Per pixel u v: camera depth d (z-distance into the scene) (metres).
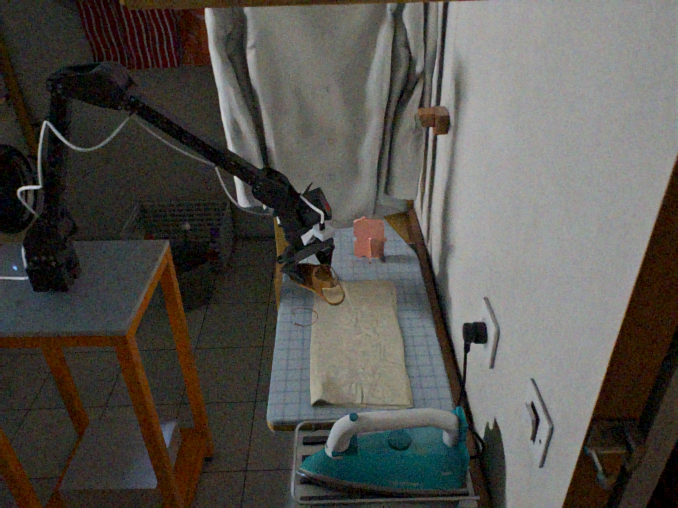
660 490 1.909
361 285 1.414
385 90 1.305
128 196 3.114
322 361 1.199
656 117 0.442
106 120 2.876
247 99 1.326
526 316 0.758
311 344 1.244
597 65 0.537
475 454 1.040
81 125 2.888
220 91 1.301
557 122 0.635
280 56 1.258
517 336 0.799
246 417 2.194
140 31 2.471
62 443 2.115
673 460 2.003
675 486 1.921
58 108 1.184
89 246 1.541
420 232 1.677
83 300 1.346
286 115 1.336
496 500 0.937
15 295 1.368
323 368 1.182
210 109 2.854
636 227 0.475
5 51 2.660
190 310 2.738
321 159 1.412
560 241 0.636
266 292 2.842
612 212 0.515
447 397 1.113
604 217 0.530
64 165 1.239
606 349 0.534
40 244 1.305
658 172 0.441
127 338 1.270
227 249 3.039
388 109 1.341
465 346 0.952
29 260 1.330
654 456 0.600
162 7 0.652
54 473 2.011
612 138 0.511
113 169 3.024
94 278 1.419
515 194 0.789
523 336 0.773
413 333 1.268
